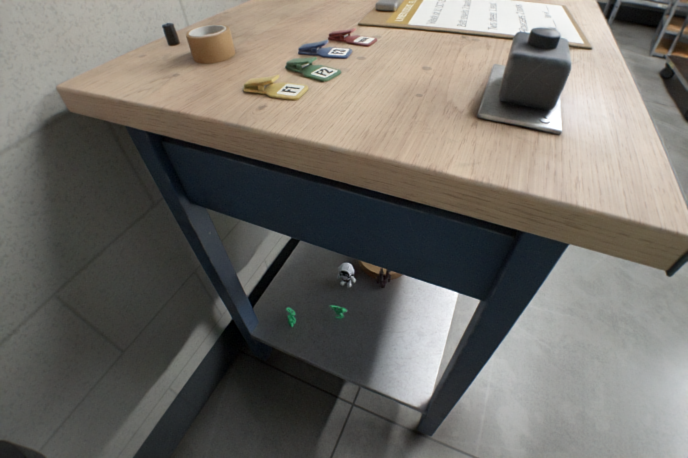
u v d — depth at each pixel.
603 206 0.210
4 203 0.376
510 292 0.348
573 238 0.226
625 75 0.356
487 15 0.501
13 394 0.434
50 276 0.450
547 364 0.963
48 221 0.430
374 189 0.273
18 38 0.344
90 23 0.409
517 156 0.249
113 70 0.392
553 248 0.287
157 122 0.331
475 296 0.402
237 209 0.489
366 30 0.464
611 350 0.982
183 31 0.490
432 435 0.846
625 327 1.031
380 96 0.320
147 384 0.683
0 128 0.353
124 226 0.543
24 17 0.343
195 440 0.845
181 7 0.524
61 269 0.462
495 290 0.356
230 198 0.477
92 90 0.353
